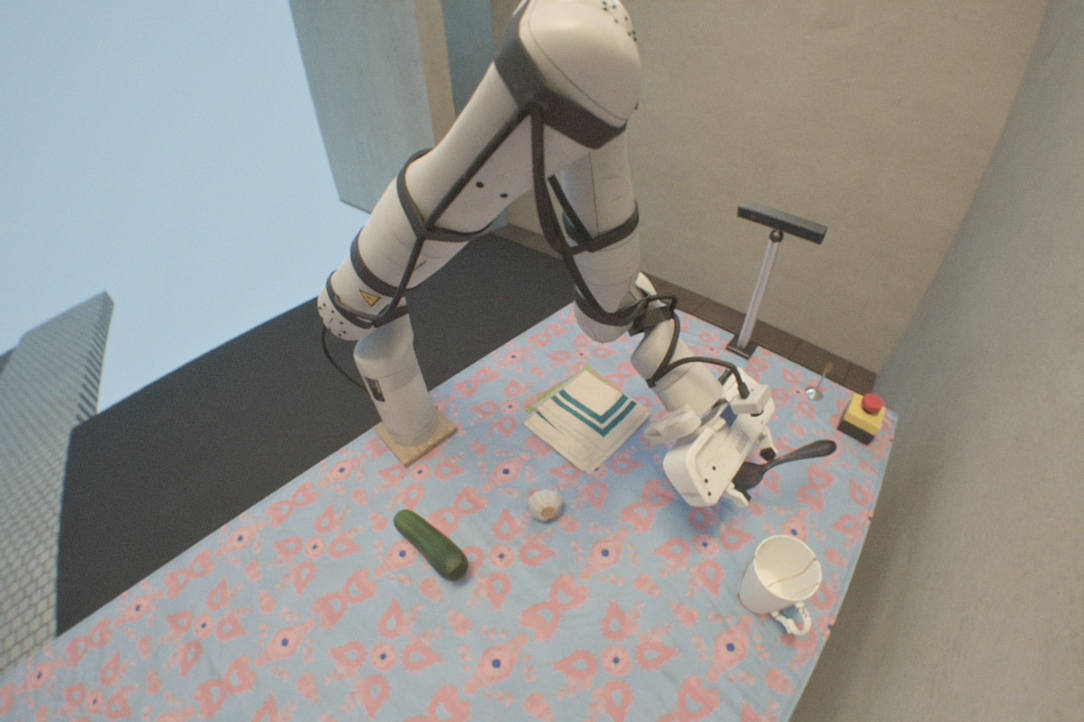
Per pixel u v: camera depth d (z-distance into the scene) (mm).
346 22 2489
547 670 423
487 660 434
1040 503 283
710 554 526
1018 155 727
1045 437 322
